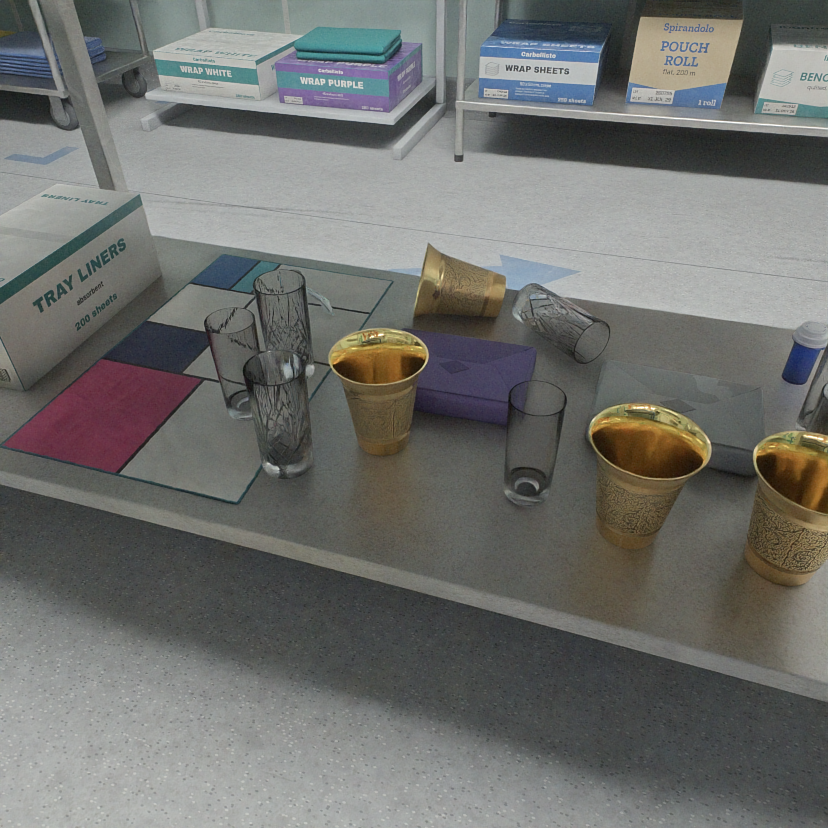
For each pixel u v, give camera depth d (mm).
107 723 862
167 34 2838
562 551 798
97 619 973
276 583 1014
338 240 1848
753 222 1893
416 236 1861
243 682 898
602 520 796
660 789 796
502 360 1012
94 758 830
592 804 785
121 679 905
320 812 781
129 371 1070
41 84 2432
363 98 2265
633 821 772
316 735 845
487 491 870
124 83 2775
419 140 2406
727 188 2067
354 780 806
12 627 966
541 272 1703
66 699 886
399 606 981
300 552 817
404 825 770
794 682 689
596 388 973
